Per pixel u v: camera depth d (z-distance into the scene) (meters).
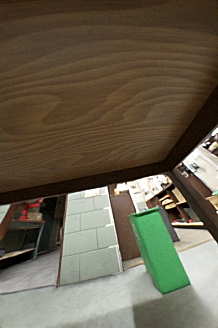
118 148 0.340
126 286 0.541
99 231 0.953
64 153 0.303
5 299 0.601
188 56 0.153
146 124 0.272
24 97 0.158
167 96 0.211
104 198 1.217
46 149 0.272
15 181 0.373
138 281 0.562
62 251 0.844
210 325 0.256
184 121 0.288
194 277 0.467
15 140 0.224
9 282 0.867
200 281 0.430
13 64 0.122
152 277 0.527
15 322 0.407
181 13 0.112
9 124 0.189
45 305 0.498
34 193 0.410
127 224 1.173
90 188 0.412
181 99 0.223
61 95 0.170
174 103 0.230
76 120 0.220
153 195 2.600
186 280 0.439
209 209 0.293
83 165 0.382
